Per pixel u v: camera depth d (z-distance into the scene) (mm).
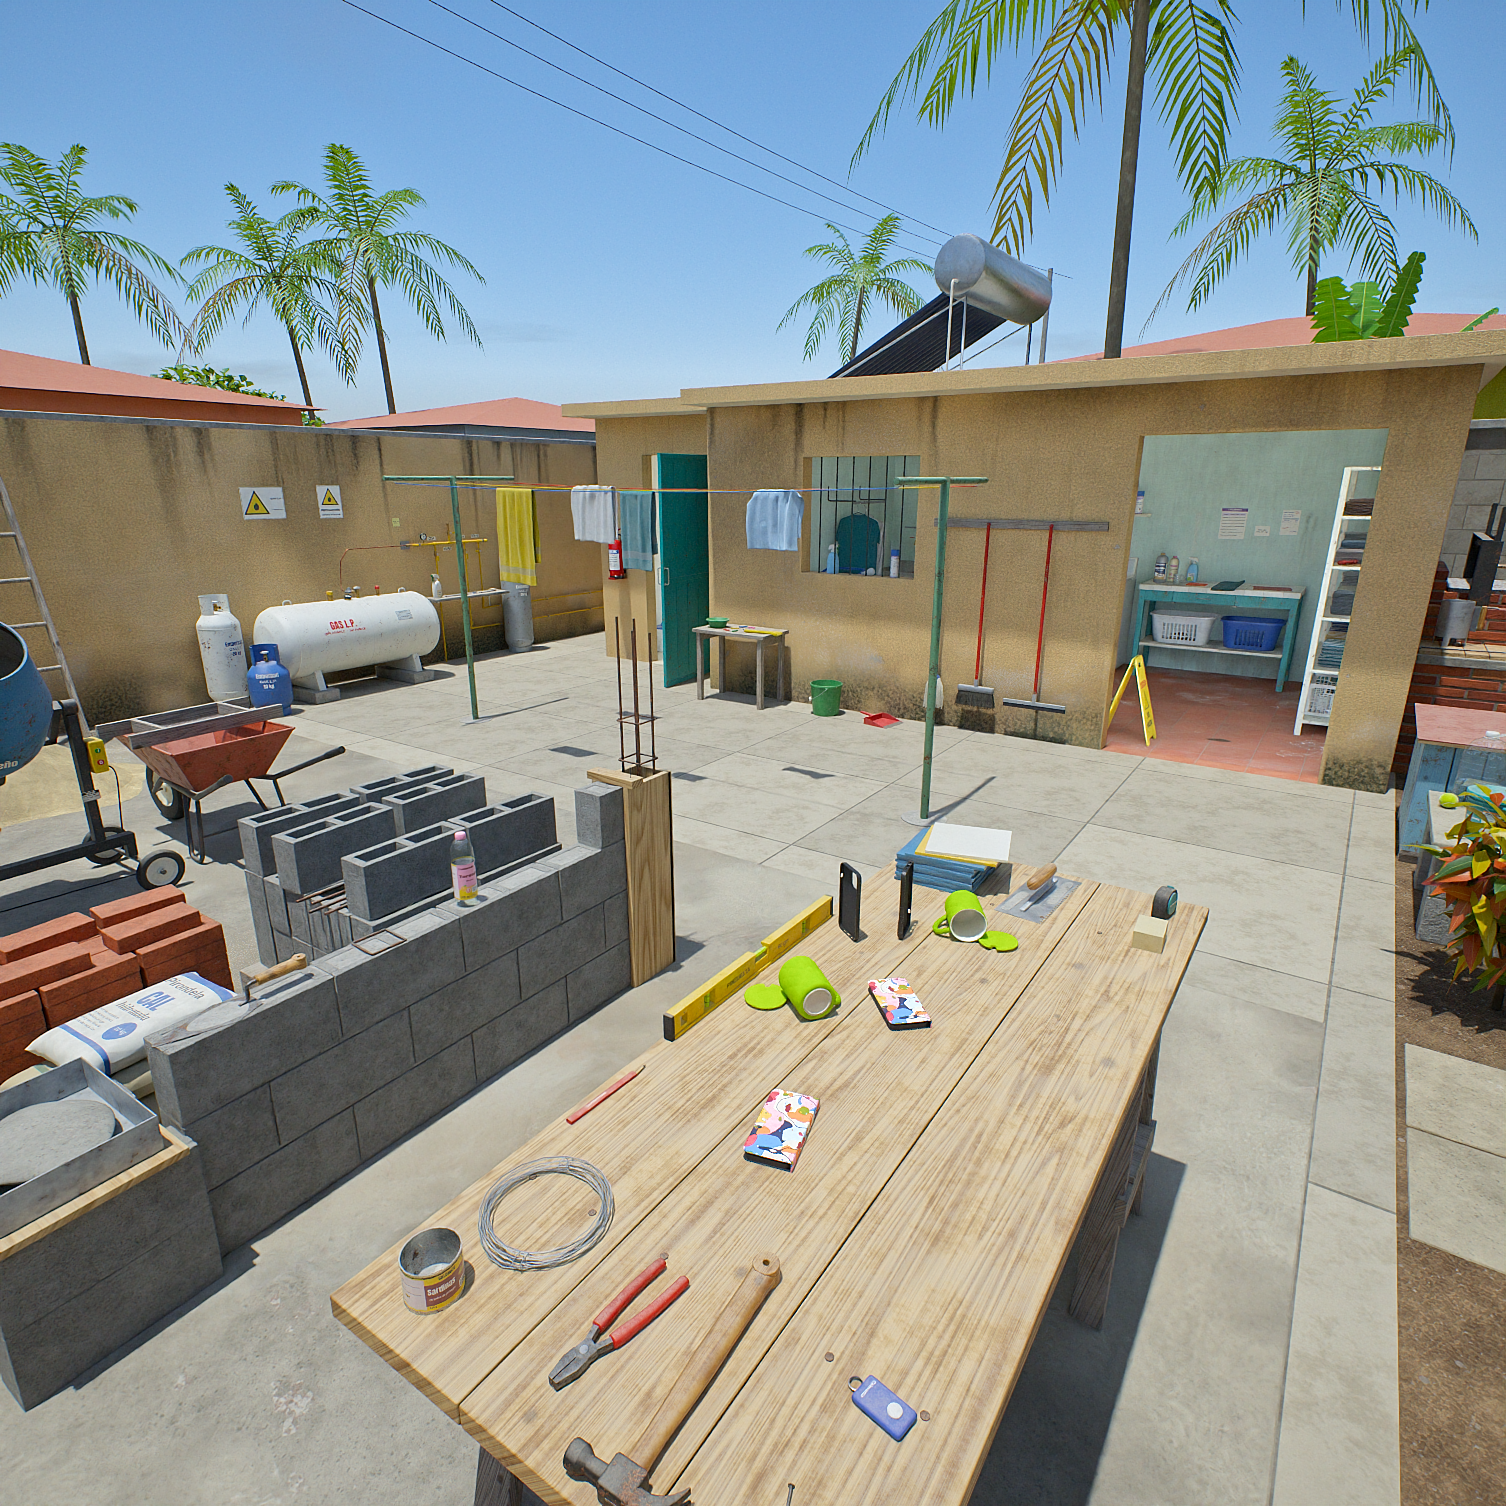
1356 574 7196
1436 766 4357
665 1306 1116
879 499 9507
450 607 9375
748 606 7770
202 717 4831
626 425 8785
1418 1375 1962
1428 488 5028
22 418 6261
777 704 7647
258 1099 2237
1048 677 6457
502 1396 1017
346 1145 2474
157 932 2754
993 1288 1150
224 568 7486
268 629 7373
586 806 3133
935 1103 1485
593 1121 1443
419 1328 1097
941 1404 1009
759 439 7311
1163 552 8883
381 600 8124
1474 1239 2303
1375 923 3913
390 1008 2516
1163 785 5645
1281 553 8337
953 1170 1343
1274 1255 2251
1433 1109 2765
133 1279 2015
